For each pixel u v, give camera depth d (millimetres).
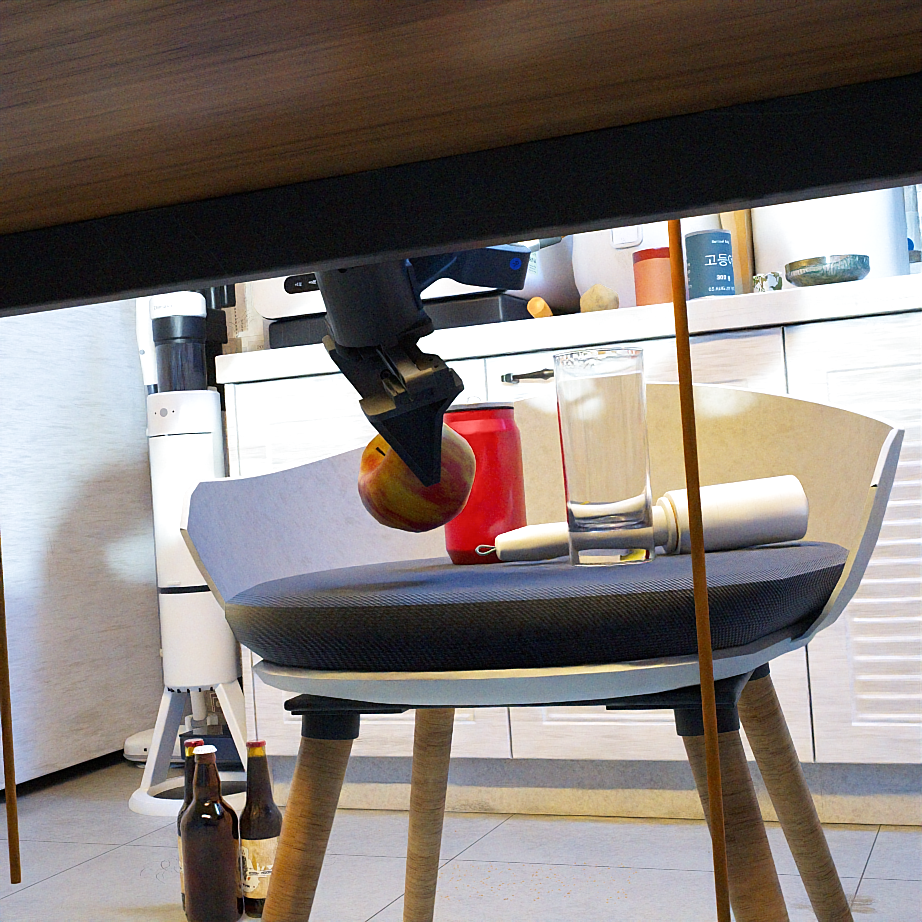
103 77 465
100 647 2951
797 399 1182
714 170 557
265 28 428
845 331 2052
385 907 1837
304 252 635
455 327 2399
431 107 528
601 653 775
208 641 2556
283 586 952
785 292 2066
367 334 827
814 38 475
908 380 2022
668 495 1013
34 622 2761
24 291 703
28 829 2441
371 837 2218
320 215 632
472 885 1911
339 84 491
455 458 878
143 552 3120
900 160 527
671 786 2207
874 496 833
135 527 3099
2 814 2580
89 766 3011
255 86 486
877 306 2015
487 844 2125
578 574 863
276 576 1098
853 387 2052
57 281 694
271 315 2522
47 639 2794
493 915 1771
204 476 2570
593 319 2182
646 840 2086
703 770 830
